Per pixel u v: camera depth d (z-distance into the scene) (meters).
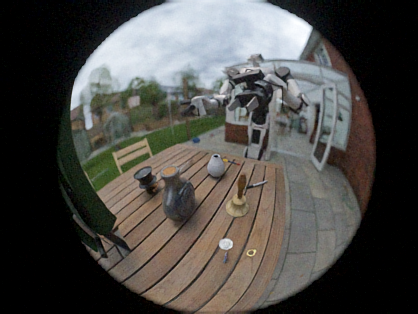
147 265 0.099
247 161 0.599
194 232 0.237
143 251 0.138
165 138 3.617
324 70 0.728
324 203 0.748
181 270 0.119
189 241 0.208
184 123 6.614
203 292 0.059
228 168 0.560
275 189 0.388
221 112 10.101
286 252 0.448
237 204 0.279
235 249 0.186
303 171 1.525
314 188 1.075
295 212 0.838
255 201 0.337
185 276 0.103
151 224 0.237
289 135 3.912
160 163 0.595
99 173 1.414
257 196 0.357
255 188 0.398
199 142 3.045
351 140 0.746
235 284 0.083
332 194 0.794
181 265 0.134
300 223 0.681
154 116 8.191
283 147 2.621
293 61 1.107
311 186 1.134
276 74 0.454
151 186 0.357
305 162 1.807
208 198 0.364
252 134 0.851
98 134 3.561
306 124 4.402
